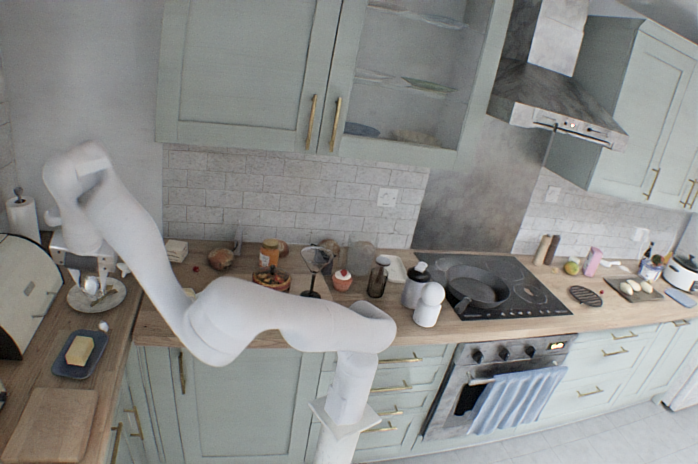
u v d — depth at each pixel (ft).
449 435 5.660
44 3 3.585
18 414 2.480
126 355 3.424
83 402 2.707
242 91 3.749
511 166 6.134
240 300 1.638
